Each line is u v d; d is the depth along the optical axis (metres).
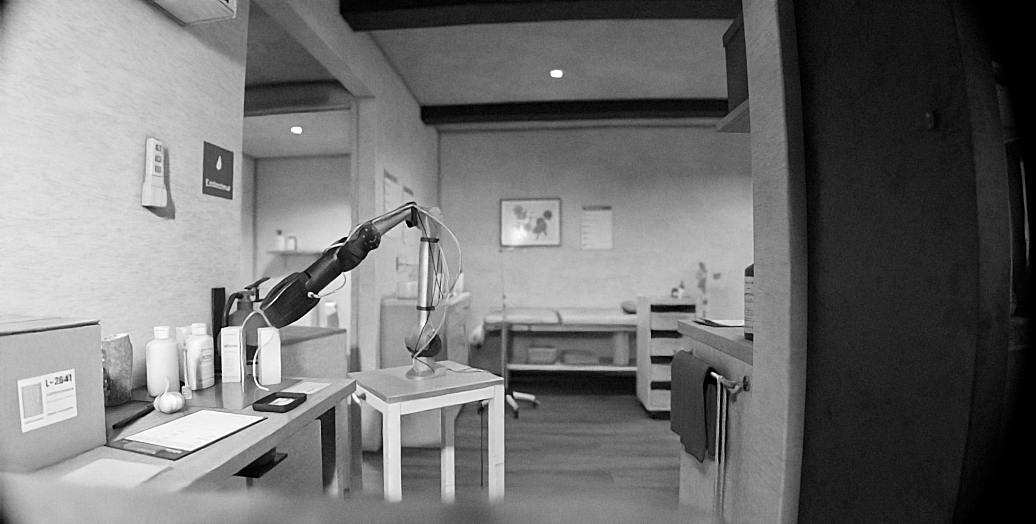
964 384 0.466
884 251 0.622
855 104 0.676
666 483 2.389
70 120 0.886
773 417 0.884
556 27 2.683
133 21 1.039
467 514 0.205
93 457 0.646
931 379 0.523
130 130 1.056
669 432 3.155
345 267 1.217
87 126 0.931
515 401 3.946
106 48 0.966
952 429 0.479
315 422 2.141
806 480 0.808
